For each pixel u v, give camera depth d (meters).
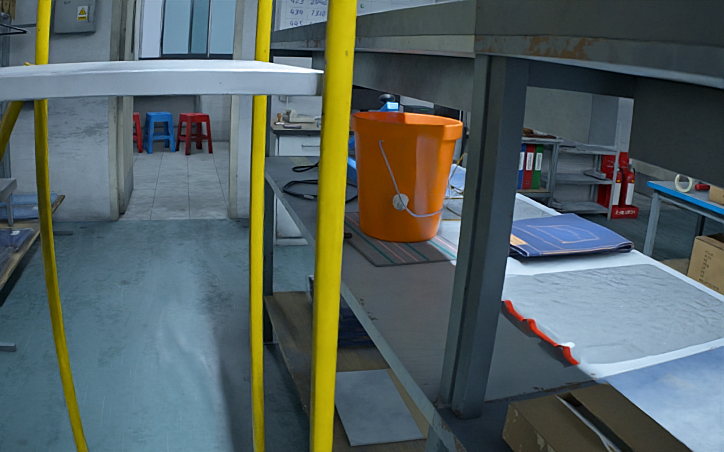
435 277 1.178
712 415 0.679
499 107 0.601
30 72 0.529
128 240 3.697
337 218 0.581
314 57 2.248
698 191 2.897
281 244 3.822
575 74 0.626
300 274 3.356
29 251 3.324
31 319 2.467
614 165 5.071
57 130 3.799
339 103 0.550
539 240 1.356
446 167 1.349
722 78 0.297
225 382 2.184
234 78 0.544
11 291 2.729
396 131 1.266
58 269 3.099
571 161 5.083
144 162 6.236
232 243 3.799
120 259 3.352
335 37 0.534
